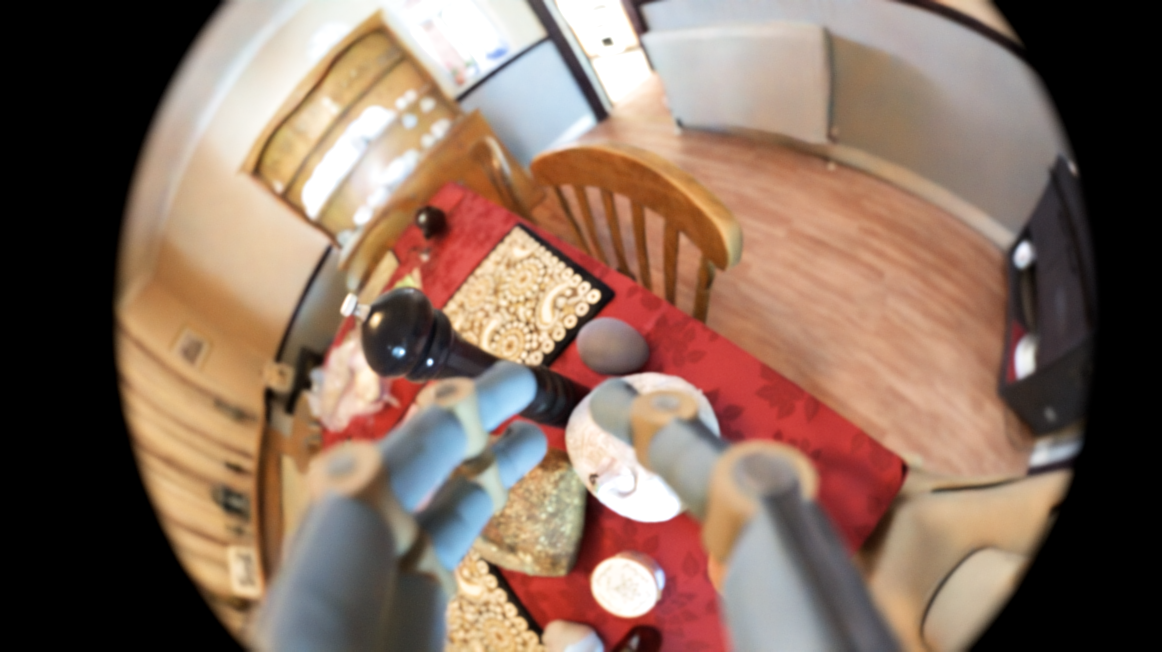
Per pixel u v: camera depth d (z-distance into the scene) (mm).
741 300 1047
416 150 1578
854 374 732
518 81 1786
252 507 348
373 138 1300
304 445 654
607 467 166
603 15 3086
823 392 763
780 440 210
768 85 968
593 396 73
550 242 478
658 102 2144
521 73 1758
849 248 914
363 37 837
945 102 373
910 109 553
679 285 1201
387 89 1191
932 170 649
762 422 225
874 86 624
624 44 3509
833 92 818
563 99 2112
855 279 856
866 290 817
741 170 1356
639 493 160
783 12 641
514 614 206
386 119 1242
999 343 392
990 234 487
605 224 1594
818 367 806
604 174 416
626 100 2439
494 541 195
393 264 880
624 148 344
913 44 315
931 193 721
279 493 581
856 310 812
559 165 483
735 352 266
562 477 230
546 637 159
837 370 769
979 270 528
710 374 268
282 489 614
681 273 1225
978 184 442
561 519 211
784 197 1163
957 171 521
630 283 363
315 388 1285
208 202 509
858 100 746
